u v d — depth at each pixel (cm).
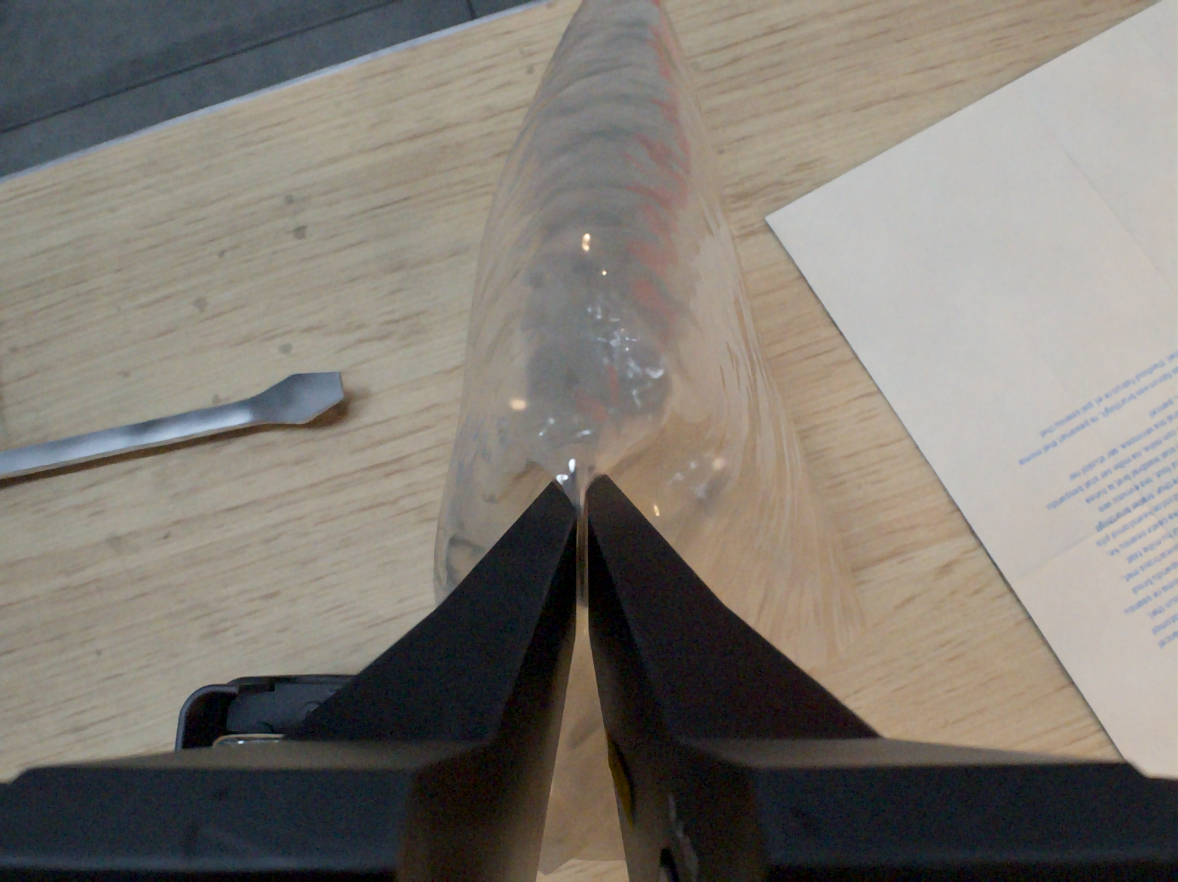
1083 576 29.7
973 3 34.9
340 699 7.6
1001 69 34.2
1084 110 33.5
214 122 35.9
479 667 8.1
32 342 34.2
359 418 32.7
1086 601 29.5
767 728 7.3
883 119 34.0
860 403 31.6
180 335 33.9
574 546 11.1
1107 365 31.2
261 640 31.1
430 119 35.2
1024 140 33.4
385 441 32.4
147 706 30.8
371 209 34.5
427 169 34.8
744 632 8.6
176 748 22.4
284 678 25.7
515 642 8.5
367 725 7.3
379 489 32.0
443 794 5.8
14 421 33.5
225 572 31.7
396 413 32.6
